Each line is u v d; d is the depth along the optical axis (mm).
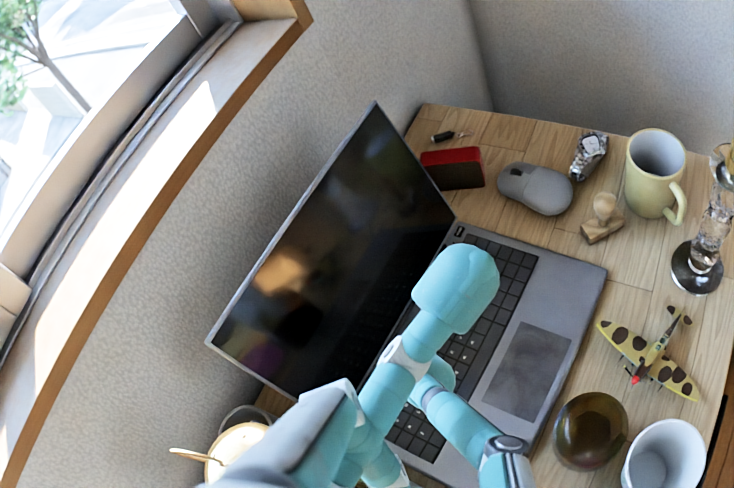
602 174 631
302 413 97
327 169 495
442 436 503
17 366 377
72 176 468
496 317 561
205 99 496
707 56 706
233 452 337
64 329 379
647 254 546
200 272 512
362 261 541
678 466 365
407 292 598
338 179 506
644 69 823
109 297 407
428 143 769
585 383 493
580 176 638
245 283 447
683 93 809
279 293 472
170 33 530
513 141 716
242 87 491
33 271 444
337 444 91
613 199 533
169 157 458
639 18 737
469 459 143
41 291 423
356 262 536
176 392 511
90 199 470
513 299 566
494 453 130
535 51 943
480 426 148
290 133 585
